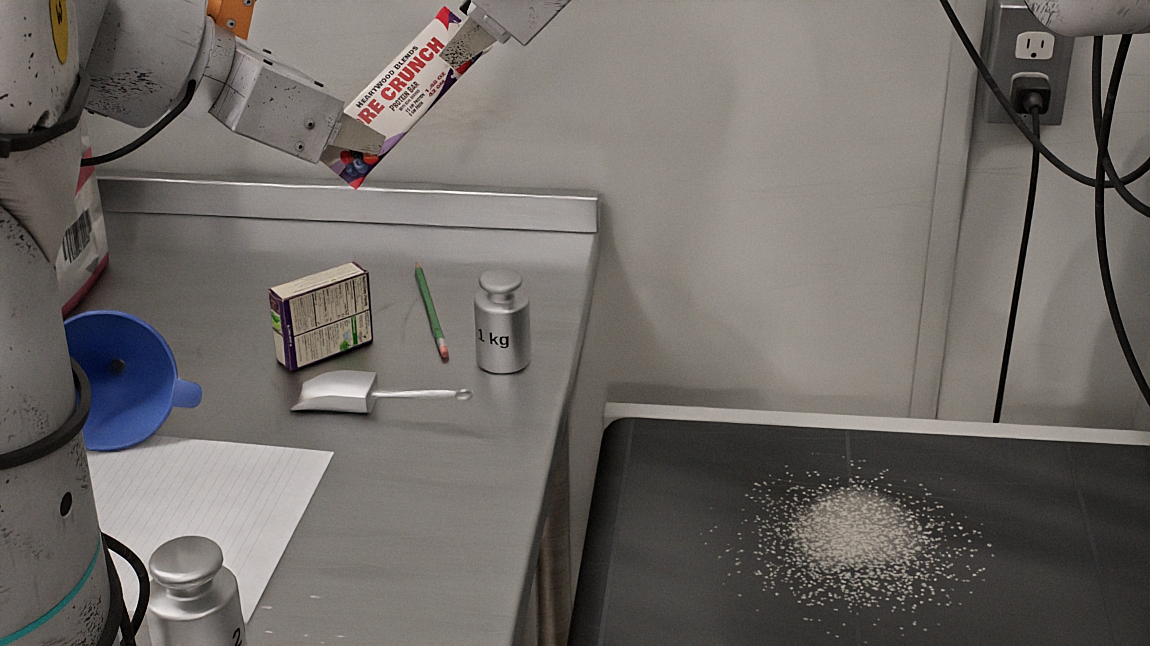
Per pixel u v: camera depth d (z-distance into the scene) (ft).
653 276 5.604
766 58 5.163
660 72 5.225
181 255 5.333
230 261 5.295
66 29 1.635
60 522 1.761
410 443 4.407
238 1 3.298
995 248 5.410
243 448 4.386
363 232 5.462
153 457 4.354
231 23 3.304
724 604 4.332
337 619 3.799
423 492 4.218
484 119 5.375
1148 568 4.446
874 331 5.619
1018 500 4.711
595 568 4.480
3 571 1.711
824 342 5.662
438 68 3.651
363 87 5.364
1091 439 4.982
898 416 5.782
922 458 4.893
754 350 5.709
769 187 5.387
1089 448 4.930
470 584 3.903
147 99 3.177
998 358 5.619
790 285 5.564
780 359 5.716
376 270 5.236
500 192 5.417
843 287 5.545
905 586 4.389
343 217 5.517
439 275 5.205
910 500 4.715
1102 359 5.577
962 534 4.579
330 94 3.265
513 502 4.179
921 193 5.339
